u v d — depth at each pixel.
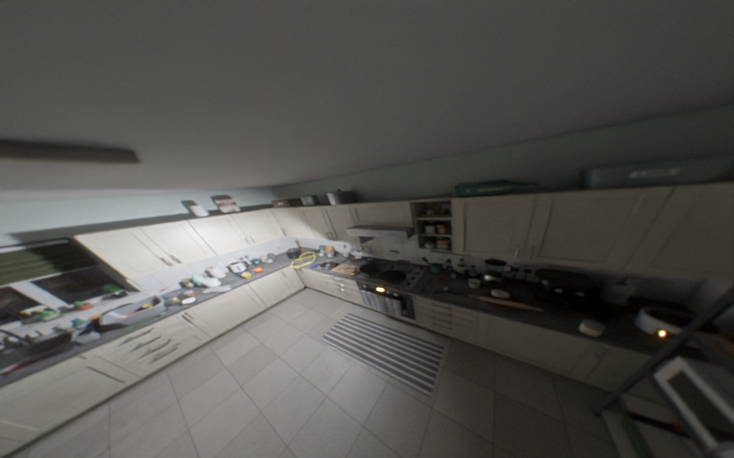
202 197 2.181
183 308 1.681
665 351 0.714
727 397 0.549
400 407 1.217
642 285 1.124
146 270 1.673
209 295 1.861
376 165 1.443
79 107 0.311
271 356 1.722
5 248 1.337
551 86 0.416
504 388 1.263
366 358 1.595
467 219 1.217
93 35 0.192
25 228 1.374
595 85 0.434
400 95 0.385
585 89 0.450
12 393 1.107
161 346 1.607
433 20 0.216
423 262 2.020
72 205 1.517
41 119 0.335
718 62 0.386
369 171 1.720
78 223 1.547
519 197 0.998
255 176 1.349
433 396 1.260
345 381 1.422
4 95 0.265
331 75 0.297
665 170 0.730
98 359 1.346
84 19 0.176
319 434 1.122
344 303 2.431
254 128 0.476
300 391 1.383
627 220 0.842
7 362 1.311
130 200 1.755
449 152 1.185
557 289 1.145
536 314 1.158
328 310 2.319
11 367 1.251
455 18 0.217
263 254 2.827
